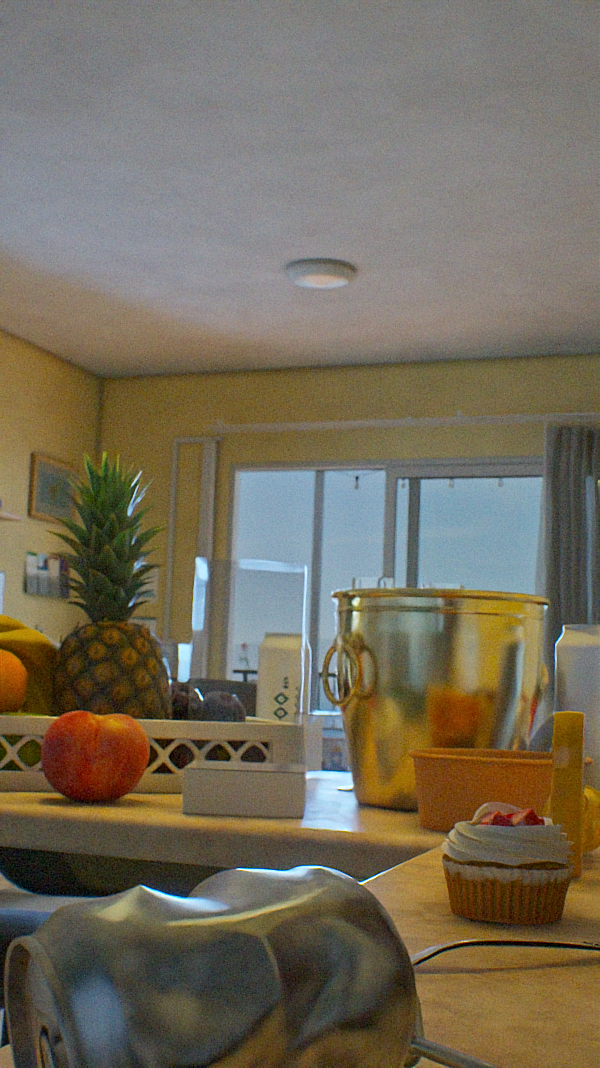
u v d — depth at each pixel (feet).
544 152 12.874
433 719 3.743
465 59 11.016
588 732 3.637
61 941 0.896
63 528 22.152
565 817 2.528
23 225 15.562
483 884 2.040
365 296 17.931
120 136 12.874
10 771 3.953
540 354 20.676
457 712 3.740
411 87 11.578
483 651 3.758
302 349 20.934
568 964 1.744
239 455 22.336
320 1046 0.948
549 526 19.950
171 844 3.352
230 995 0.902
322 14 10.358
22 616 20.899
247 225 15.289
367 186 13.945
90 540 4.337
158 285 17.777
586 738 3.637
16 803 3.587
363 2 10.149
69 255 16.628
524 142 12.656
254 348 20.984
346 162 13.319
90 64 11.360
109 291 18.139
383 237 15.527
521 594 3.818
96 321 19.714
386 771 3.812
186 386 22.853
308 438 21.942
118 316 19.394
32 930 5.281
